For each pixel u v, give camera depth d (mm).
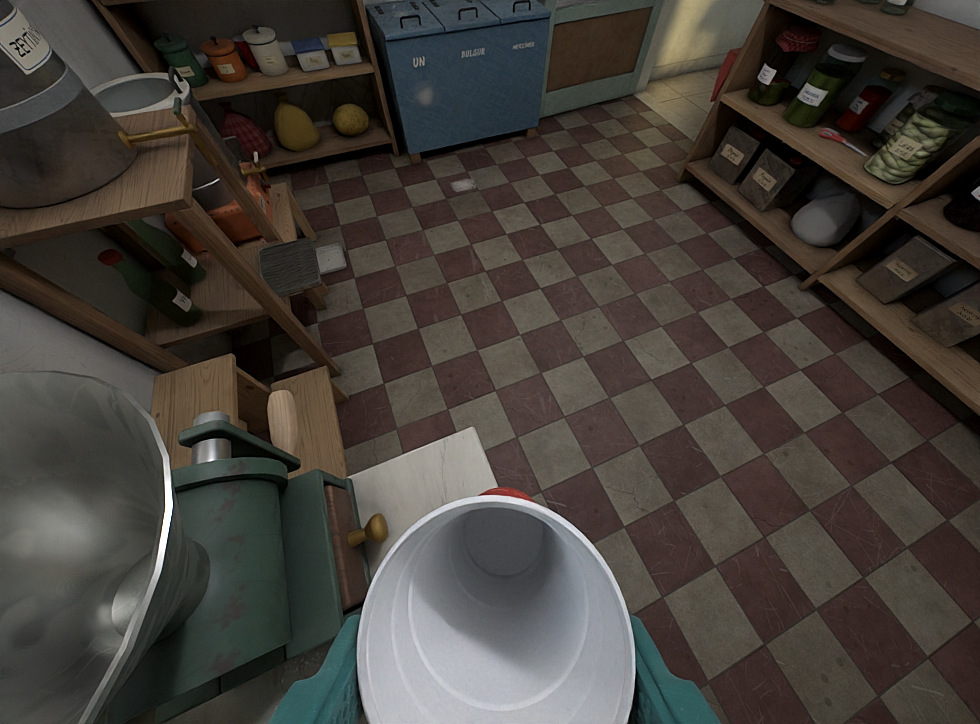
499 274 1629
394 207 1873
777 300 1564
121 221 648
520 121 2114
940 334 1295
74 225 624
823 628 960
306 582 246
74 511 160
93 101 650
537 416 1269
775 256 1710
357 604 289
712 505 1120
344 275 1616
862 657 929
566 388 1328
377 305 1527
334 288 1575
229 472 216
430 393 1312
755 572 1026
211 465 213
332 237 1747
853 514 1110
